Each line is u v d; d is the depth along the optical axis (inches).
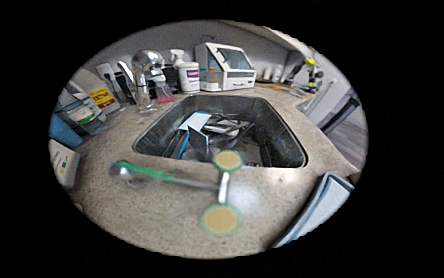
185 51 17.06
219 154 3.97
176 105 15.72
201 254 2.37
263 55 27.85
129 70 8.25
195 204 4.48
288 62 36.07
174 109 15.32
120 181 5.33
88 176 5.31
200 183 3.81
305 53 21.96
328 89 30.55
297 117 11.40
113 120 12.08
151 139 10.98
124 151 7.44
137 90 9.02
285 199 4.31
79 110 6.58
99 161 6.51
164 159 6.85
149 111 13.19
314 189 4.44
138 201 4.43
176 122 16.68
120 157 6.92
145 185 5.26
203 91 20.61
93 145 8.05
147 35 10.54
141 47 12.15
